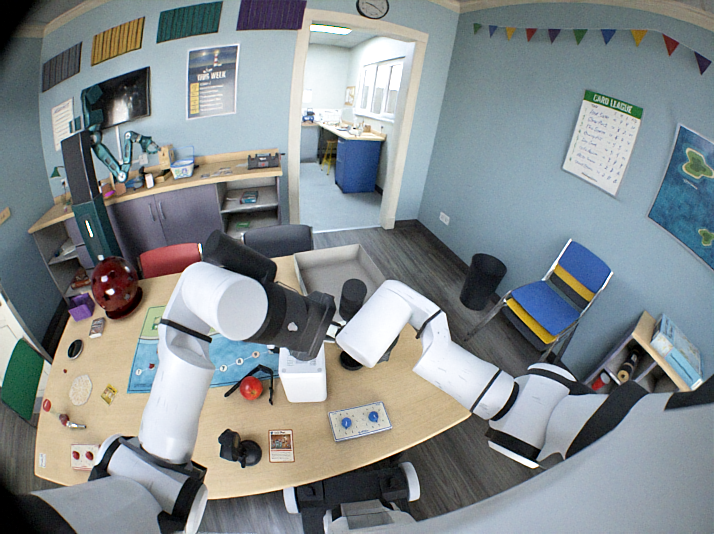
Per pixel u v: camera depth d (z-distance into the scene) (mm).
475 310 2096
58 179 837
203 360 233
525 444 222
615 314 1199
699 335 649
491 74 1685
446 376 300
